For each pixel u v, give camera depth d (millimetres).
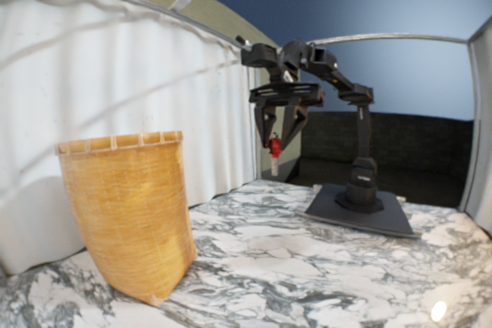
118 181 186
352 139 5632
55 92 254
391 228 373
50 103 250
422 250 282
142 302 229
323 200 626
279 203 706
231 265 360
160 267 238
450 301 113
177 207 277
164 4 1029
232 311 236
